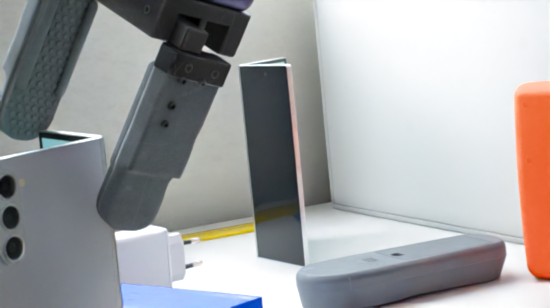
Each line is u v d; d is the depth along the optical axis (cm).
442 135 110.4
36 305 53.6
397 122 116.1
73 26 62.1
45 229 54.1
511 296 87.3
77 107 120.1
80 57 120.0
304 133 131.4
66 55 62.5
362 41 119.4
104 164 57.1
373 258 90.4
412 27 112.1
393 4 114.2
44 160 54.1
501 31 101.6
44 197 54.0
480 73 104.7
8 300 52.3
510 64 101.2
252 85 105.0
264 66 103.1
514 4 99.8
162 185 56.9
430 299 88.5
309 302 87.5
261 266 104.5
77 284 55.6
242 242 115.5
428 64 110.8
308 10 130.9
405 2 112.5
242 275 101.8
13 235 52.3
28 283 53.2
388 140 117.8
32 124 63.1
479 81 104.9
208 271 104.5
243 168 128.4
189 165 125.7
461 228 109.9
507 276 93.1
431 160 112.3
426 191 113.6
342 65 123.0
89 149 56.4
